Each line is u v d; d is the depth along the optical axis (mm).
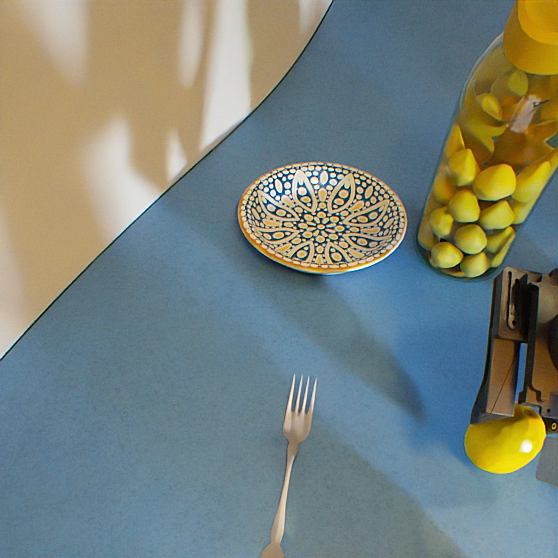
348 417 445
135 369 461
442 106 650
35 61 379
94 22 410
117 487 412
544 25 340
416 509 410
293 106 647
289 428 437
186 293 499
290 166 544
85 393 449
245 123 628
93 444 428
